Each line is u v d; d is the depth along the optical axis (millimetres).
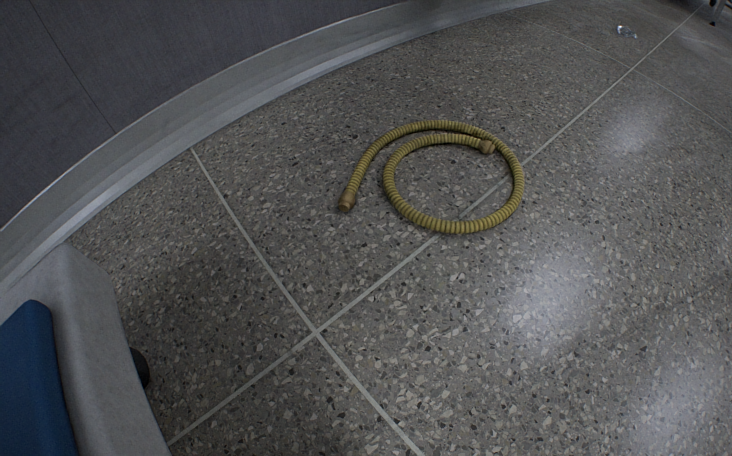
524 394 313
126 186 539
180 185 526
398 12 745
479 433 296
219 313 386
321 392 330
